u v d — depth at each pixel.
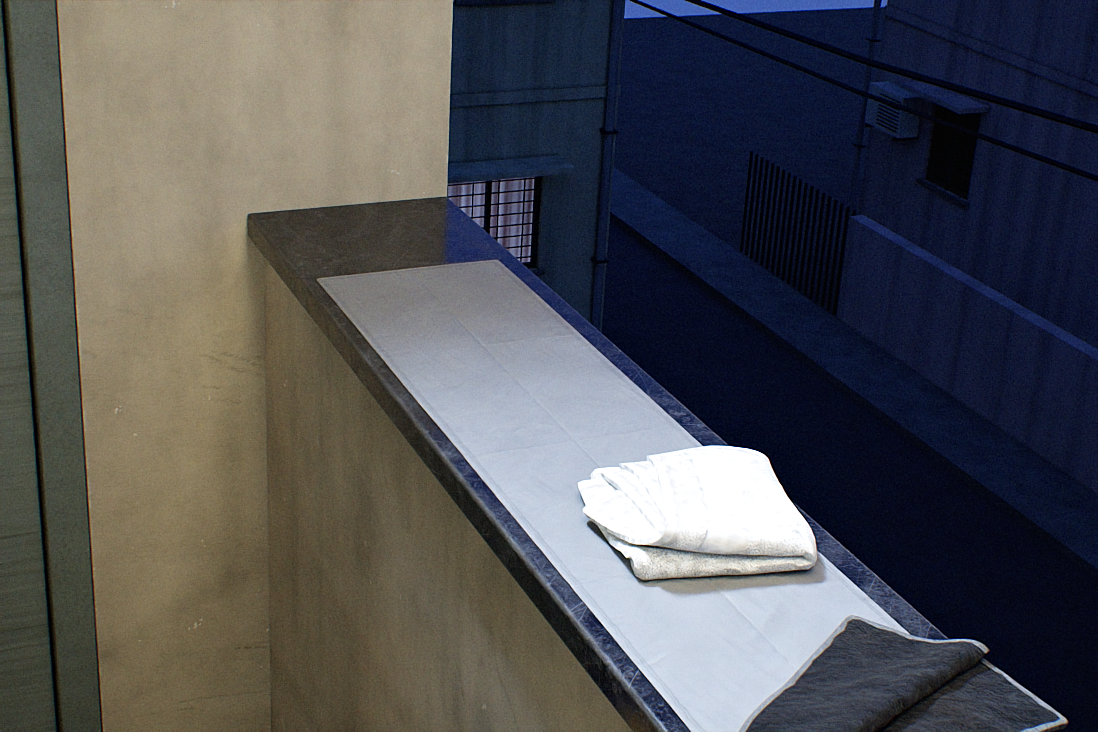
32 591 2.093
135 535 2.087
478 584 1.454
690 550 1.265
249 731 2.271
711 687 1.149
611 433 1.497
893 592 1.277
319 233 1.929
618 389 1.583
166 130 1.903
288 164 1.979
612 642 1.194
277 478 2.081
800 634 1.216
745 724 1.098
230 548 2.149
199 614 2.168
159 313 1.986
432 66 2.004
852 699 1.117
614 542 1.304
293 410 1.969
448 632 1.544
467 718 1.523
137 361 1.998
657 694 1.140
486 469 1.422
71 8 1.809
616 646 1.190
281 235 1.916
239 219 1.980
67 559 2.066
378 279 1.806
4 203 1.892
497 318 1.725
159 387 2.022
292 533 2.044
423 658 1.623
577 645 1.217
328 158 1.996
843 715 1.098
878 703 1.109
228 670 2.220
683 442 1.488
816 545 1.336
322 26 1.930
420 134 2.032
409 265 1.852
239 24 1.890
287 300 1.935
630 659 1.176
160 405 2.032
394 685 1.723
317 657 2.003
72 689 2.140
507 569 1.329
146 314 1.980
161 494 2.079
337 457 1.819
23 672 2.132
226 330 2.029
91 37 1.830
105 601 2.106
